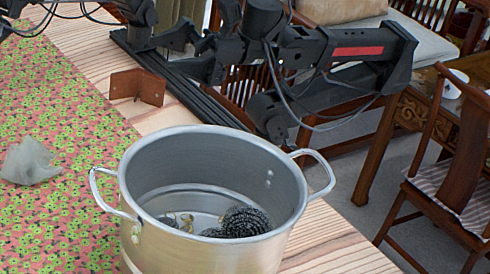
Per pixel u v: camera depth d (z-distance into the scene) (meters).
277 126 1.287
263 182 1.163
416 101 2.154
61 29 1.837
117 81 1.541
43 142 1.454
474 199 2.096
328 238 1.243
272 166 1.128
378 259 1.203
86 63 1.702
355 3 2.666
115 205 1.306
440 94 1.887
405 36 1.225
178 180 1.233
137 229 1.034
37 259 1.200
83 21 1.873
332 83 1.283
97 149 1.436
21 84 1.626
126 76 1.535
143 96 1.561
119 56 1.729
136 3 1.584
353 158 2.774
